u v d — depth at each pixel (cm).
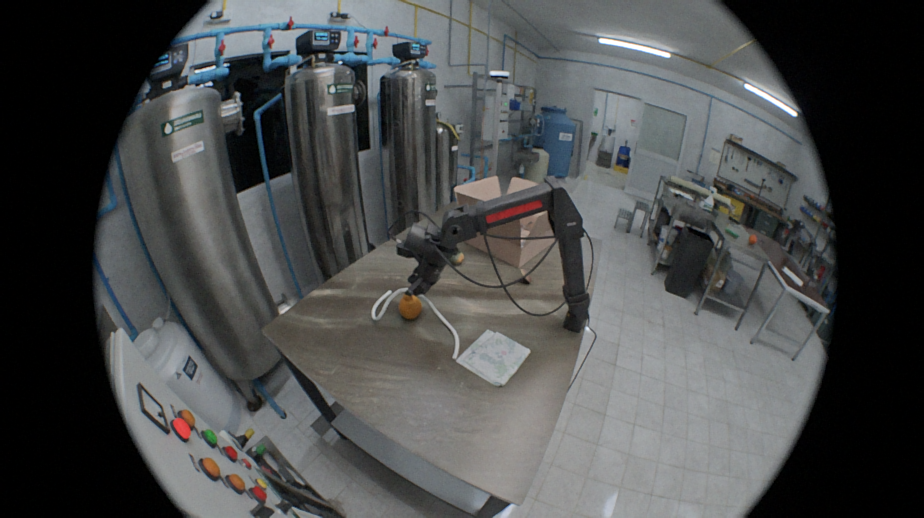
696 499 76.2
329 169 115.5
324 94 95.3
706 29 125.3
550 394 60.7
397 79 140.5
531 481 43.1
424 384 62.7
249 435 80.0
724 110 306.7
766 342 160.4
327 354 67.6
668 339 180.1
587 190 492.8
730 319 193.8
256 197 139.4
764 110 243.4
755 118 267.6
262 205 145.7
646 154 448.3
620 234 335.0
